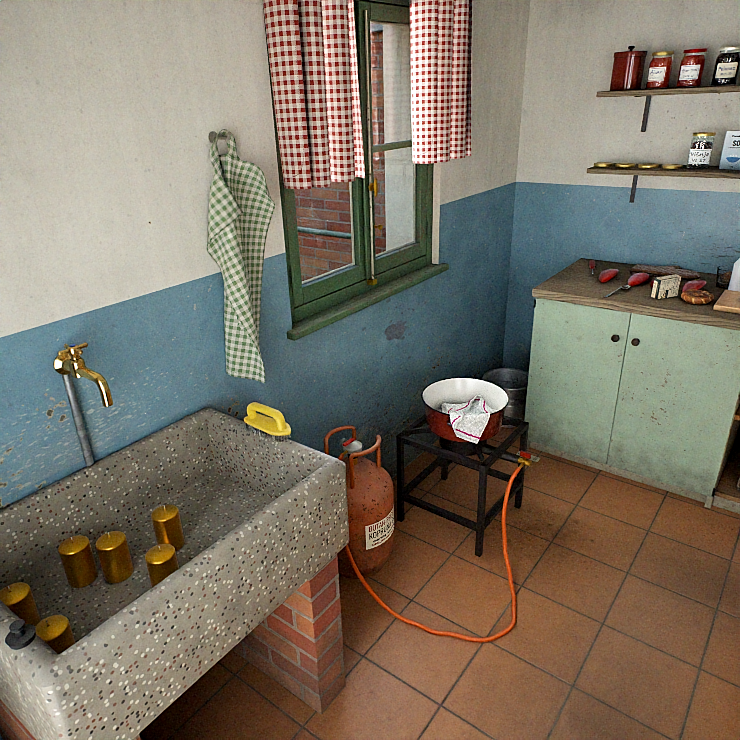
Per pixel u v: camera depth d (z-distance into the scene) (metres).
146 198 1.554
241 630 1.376
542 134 3.123
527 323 3.551
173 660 1.223
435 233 2.779
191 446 1.800
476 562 2.415
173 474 1.770
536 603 2.217
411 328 2.768
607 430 2.813
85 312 1.494
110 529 1.640
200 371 1.828
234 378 1.947
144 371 1.669
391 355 2.683
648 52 2.728
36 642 1.074
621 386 2.697
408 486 2.648
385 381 2.694
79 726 1.074
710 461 2.582
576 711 1.838
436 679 1.947
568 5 2.852
